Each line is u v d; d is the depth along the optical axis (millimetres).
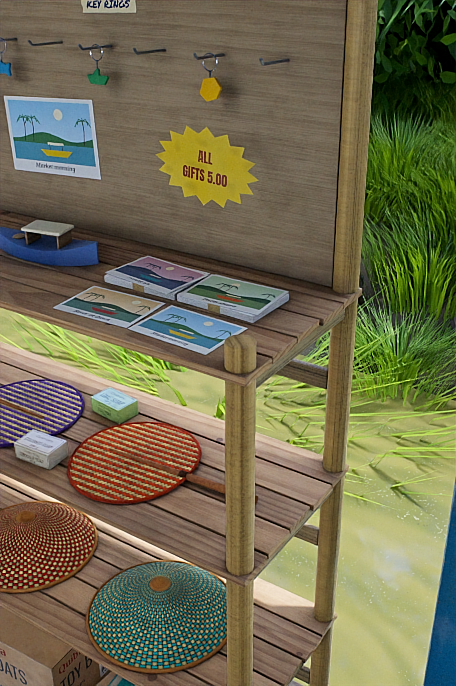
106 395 1694
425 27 6556
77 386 1798
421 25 6266
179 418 1677
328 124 1254
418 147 5741
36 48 1529
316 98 1249
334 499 1534
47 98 1562
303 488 1463
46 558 1800
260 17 1249
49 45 1509
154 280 1364
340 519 1567
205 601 1672
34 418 1668
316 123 1265
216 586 1739
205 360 1137
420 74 6289
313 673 1756
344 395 1433
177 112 1405
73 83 1511
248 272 1431
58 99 1547
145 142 1469
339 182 1276
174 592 1650
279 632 1653
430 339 4675
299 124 1282
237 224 1424
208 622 1637
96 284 1386
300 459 1544
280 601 1731
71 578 1795
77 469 1512
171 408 1713
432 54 6580
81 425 1655
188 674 1558
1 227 1503
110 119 1494
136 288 1358
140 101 1440
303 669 1789
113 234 1602
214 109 1360
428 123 6421
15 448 1542
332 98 1234
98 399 1679
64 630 1659
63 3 1452
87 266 1461
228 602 1304
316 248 1353
